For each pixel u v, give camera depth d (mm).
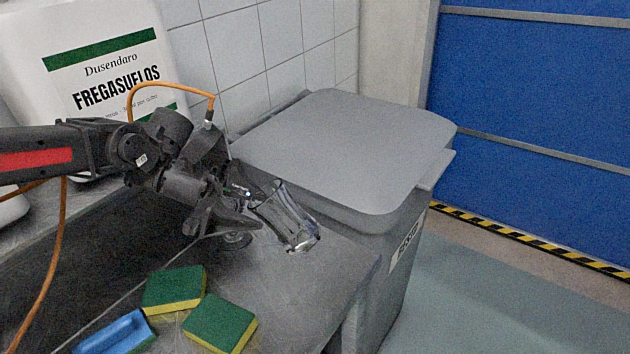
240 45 1021
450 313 1484
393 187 768
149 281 636
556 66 1301
